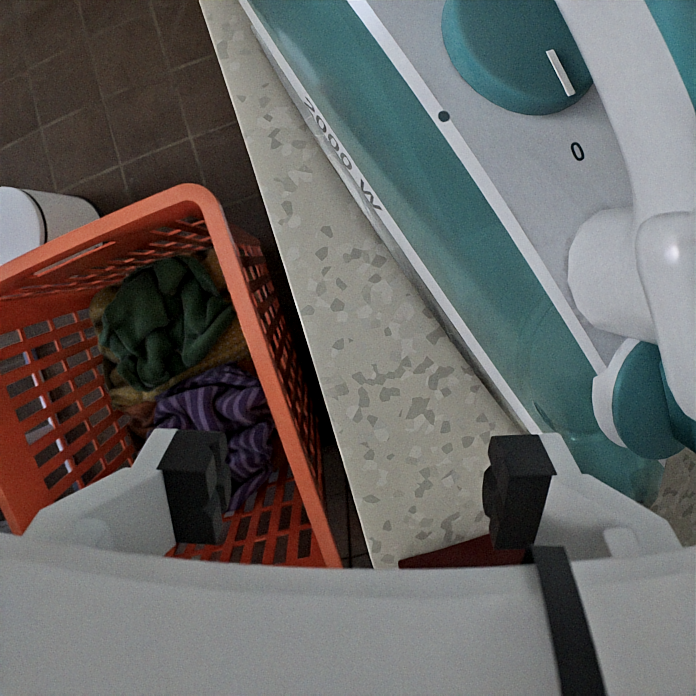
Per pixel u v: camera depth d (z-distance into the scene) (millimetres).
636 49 61
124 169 1067
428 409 212
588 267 114
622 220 102
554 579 56
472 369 202
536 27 105
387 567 227
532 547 64
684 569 55
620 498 82
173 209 500
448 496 218
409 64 121
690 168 64
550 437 103
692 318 70
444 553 216
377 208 180
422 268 180
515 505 95
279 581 63
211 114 1032
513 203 125
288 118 196
